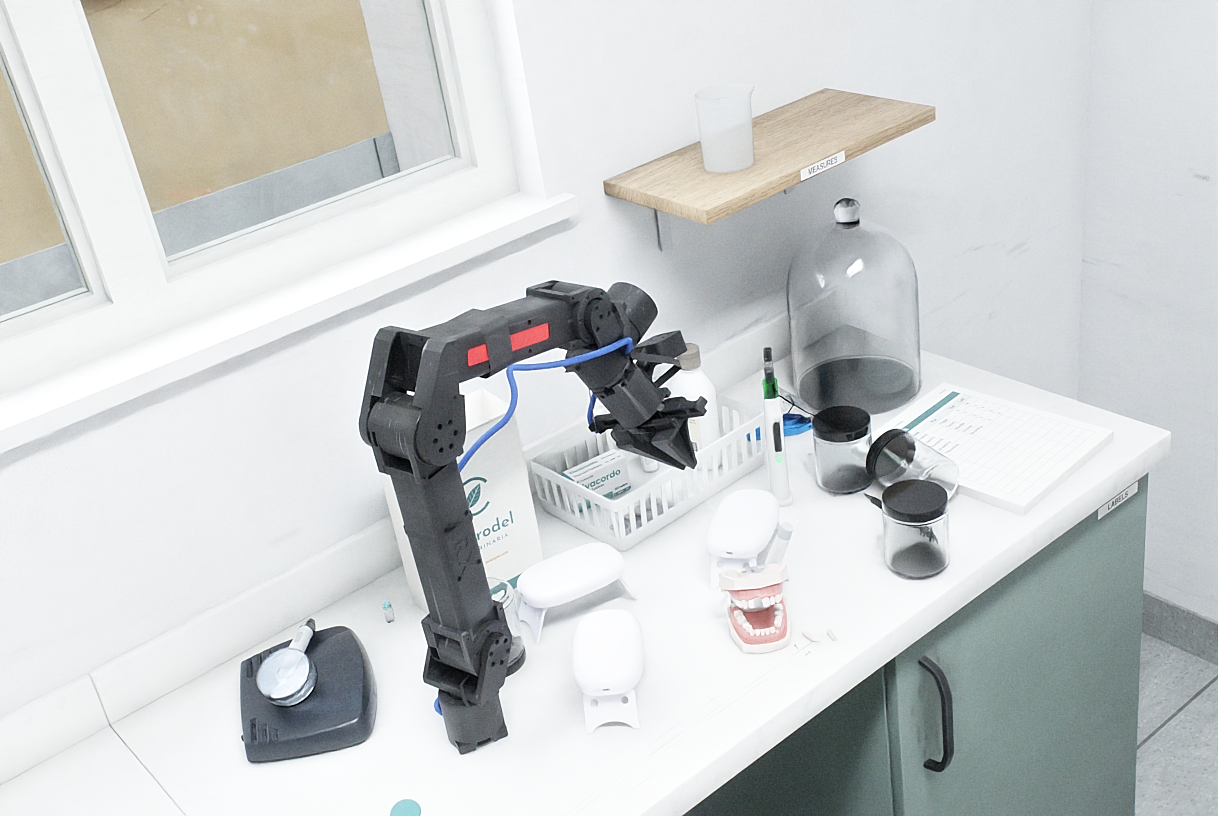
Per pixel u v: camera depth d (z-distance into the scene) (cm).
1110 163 246.8
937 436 184.1
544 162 174.2
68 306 149.1
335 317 161.8
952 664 167.4
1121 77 238.6
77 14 141.2
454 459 130.4
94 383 145.7
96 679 154.8
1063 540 175.5
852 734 172.0
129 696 158.0
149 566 156.4
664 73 182.4
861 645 151.7
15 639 149.3
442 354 126.4
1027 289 251.4
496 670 142.4
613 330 148.1
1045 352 261.5
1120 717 200.7
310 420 163.8
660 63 181.4
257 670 158.1
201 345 150.6
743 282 203.8
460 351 130.7
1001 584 169.1
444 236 169.6
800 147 181.3
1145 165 241.8
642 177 179.7
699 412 150.9
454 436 129.8
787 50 195.4
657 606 162.5
